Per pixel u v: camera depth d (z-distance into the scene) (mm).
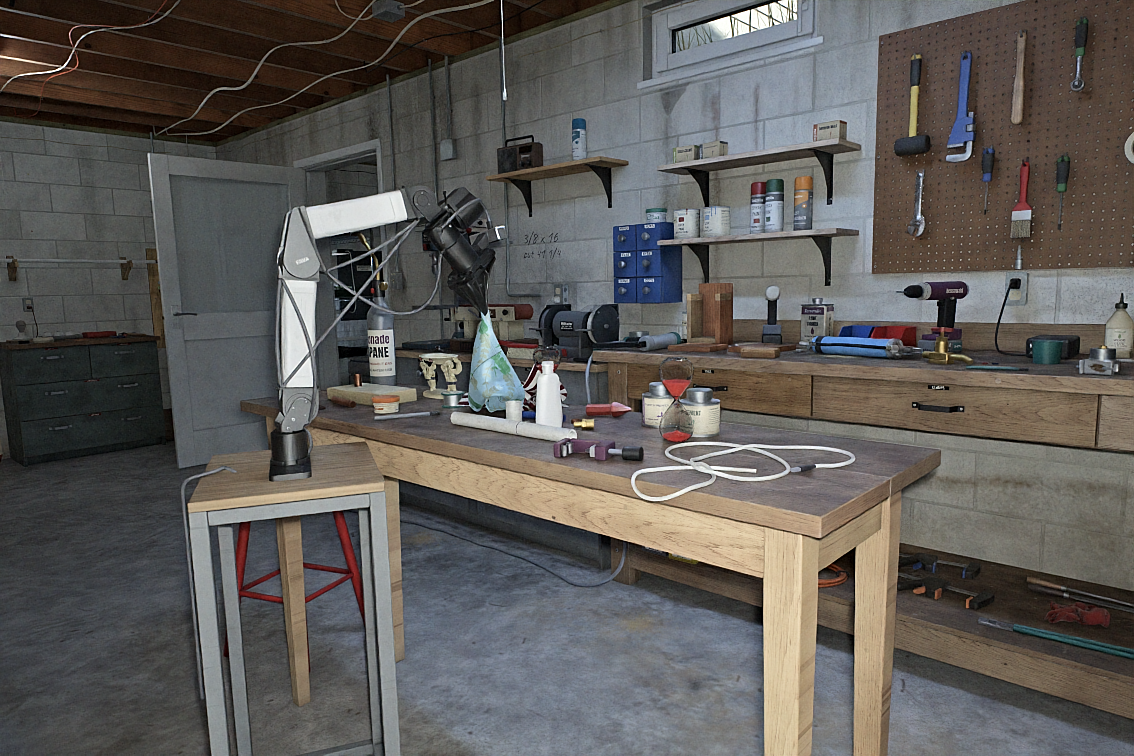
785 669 989
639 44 3252
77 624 2601
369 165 7325
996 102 2336
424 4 3444
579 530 3021
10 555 3319
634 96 3301
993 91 2338
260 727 1958
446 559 3146
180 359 4833
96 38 3877
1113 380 1696
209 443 5004
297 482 1262
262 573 3037
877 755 1251
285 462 1343
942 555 2578
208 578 1173
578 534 3027
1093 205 2197
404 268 4617
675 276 3191
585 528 1227
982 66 2351
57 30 3751
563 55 3549
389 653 1290
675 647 2338
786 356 2384
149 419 5595
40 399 5080
